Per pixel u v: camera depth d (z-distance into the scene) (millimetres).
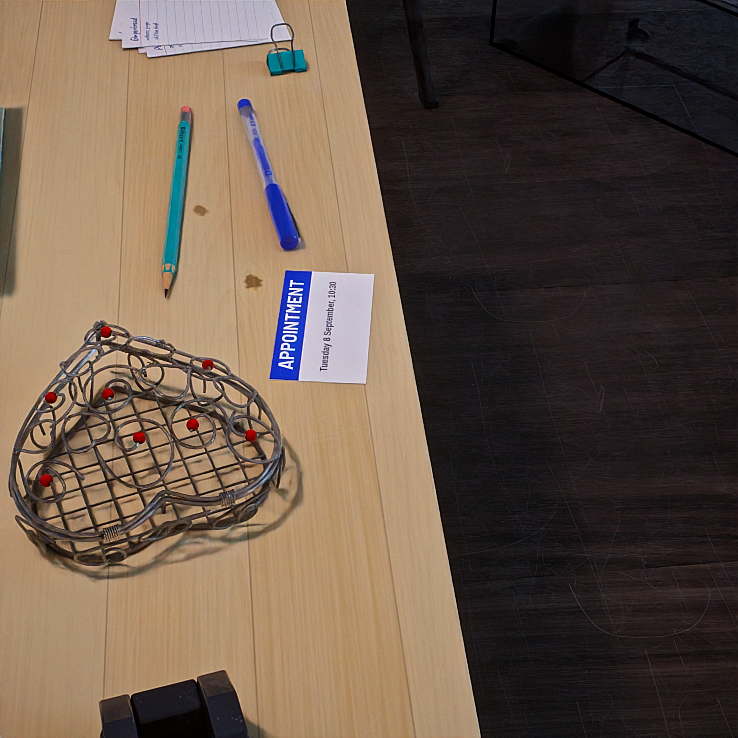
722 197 1580
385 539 639
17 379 711
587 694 1098
